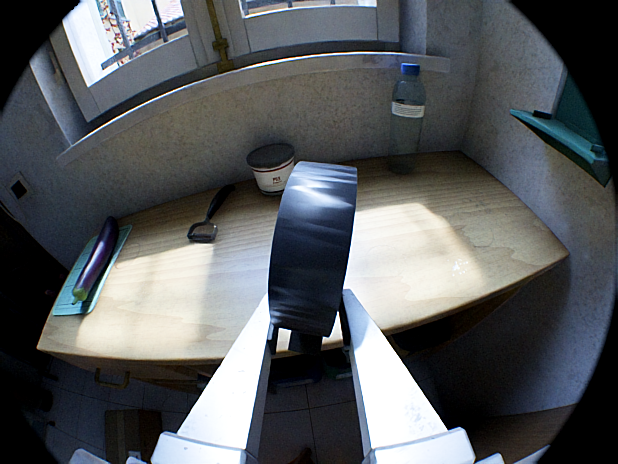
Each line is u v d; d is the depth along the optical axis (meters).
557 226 0.226
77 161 0.339
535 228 0.251
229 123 0.371
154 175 0.419
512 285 0.208
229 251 0.323
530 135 0.239
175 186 0.451
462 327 0.524
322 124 0.397
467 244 0.261
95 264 0.309
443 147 0.451
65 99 0.267
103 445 0.618
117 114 0.370
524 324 0.316
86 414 0.727
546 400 0.212
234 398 0.059
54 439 0.552
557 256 0.206
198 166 0.427
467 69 0.301
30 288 0.623
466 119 0.392
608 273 0.124
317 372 0.656
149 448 0.582
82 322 0.263
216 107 0.344
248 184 0.452
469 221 0.289
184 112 0.337
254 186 0.441
